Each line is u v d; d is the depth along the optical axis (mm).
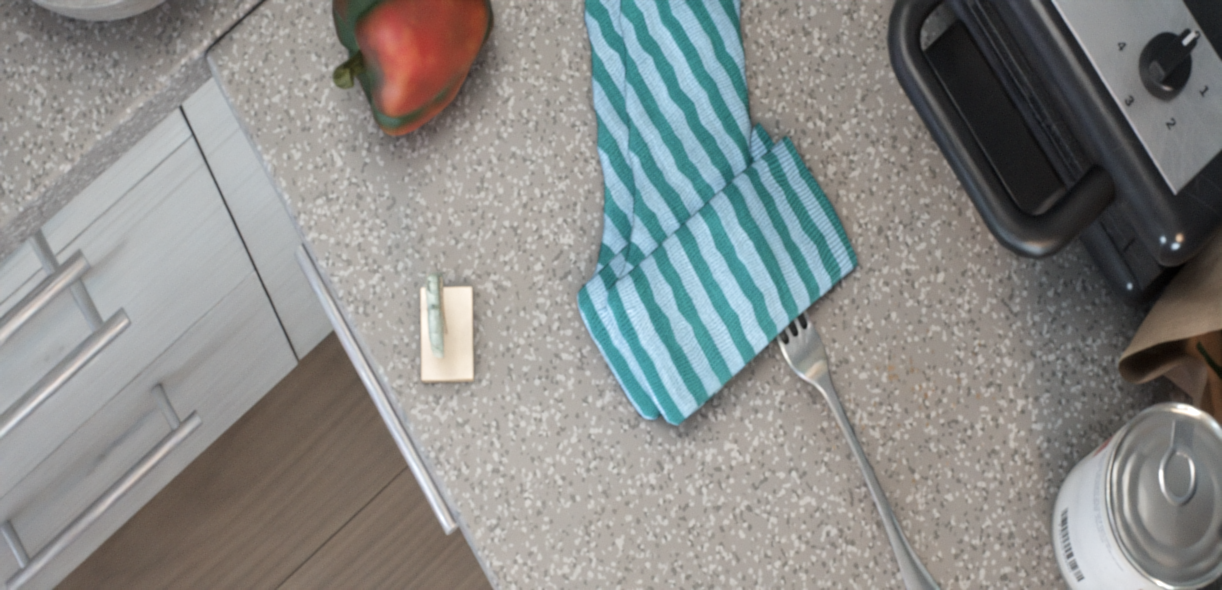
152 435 1683
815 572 1062
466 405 1073
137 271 1390
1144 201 996
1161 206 992
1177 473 970
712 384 1053
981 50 1079
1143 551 963
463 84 1108
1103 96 1001
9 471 1495
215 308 1565
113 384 1522
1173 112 999
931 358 1087
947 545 1067
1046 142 1068
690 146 1088
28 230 1112
